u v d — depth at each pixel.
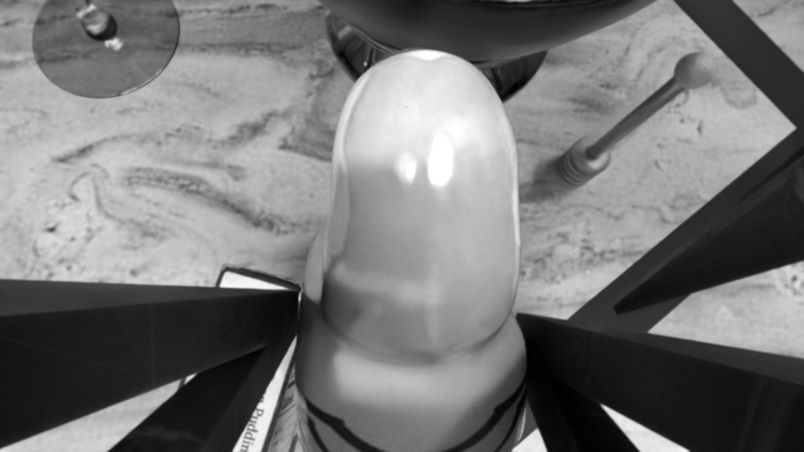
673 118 0.280
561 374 0.079
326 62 0.277
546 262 0.258
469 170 0.056
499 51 0.163
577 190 0.268
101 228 0.251
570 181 0.261
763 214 0.059
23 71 0.268
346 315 0.066
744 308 0.258
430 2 0.131
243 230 0.254
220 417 0.071
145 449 0.065
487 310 0.066
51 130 0.261
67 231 0.250
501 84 0.267
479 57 0.175
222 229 0.254
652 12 0.295
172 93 0.269
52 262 0.246
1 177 0.254
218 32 0.278
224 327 0.068
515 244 0.064
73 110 0.264
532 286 0.255
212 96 0.270
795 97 0.286
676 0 0.297
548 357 0.085
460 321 0.065
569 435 0.075
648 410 0.057
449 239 0.058
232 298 0.069
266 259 0.252
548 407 0.083
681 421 0.051
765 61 0.290
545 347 0.086
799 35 0.296
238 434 0.079
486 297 0.064
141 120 0.265
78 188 0.255
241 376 0.079
